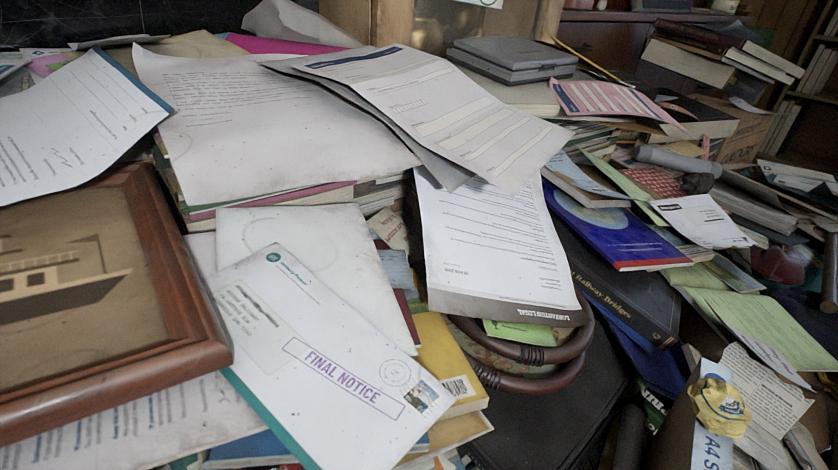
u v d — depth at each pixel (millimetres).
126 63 487
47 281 318
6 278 314
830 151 2410
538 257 527
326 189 543
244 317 339
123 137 379
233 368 304
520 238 532
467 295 445
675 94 1304
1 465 234
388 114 445
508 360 476
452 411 357
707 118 1138
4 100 429
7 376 255
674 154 962
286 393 297
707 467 336
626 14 1210
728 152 1360
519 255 512
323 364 320
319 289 378
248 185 352
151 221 385
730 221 718
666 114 663
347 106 488
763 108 2608
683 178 888
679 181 953
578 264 562
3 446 231
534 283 502
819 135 2428
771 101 2570
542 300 496
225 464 290
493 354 478
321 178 373
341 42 771
